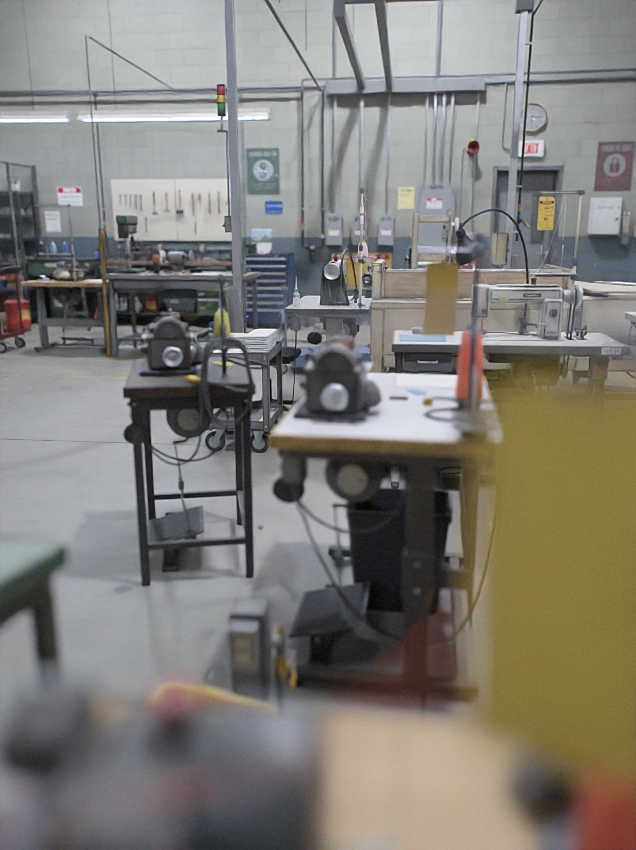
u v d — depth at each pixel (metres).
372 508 2.746
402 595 2.062
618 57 9.638
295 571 2.933
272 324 10.398
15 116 9.722
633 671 0.351
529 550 0.358
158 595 2.742
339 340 2.243
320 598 2.495
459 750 0.777
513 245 10.488
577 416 0.337
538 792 0.675
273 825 0.445
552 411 0.342
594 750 0.377
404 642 2.100
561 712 0.378
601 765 0.378
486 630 0.381
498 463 0.357
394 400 2.395
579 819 0.578
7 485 3.942
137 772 0.491
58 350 8.472
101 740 0.522
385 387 2.597
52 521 3.448
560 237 10.245
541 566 0.357
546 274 3.892
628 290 4.237
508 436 0.353
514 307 4.203
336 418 2.129
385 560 2.552
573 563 0.350
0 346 8.224
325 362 2.099
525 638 0.372
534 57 9.744
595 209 9.967
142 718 0.545
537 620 0.366
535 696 0.382
